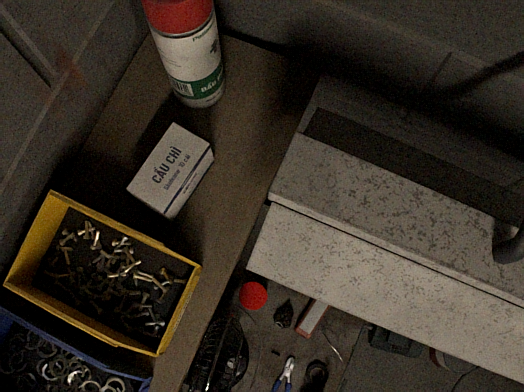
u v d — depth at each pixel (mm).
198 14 405
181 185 495
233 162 563
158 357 507
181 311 494
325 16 520
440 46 485
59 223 521
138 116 578
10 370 480
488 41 436
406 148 458
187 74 493
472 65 484
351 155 390
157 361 506
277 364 1316
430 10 435
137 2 550
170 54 457
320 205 379
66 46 452
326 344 1331
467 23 427
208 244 539
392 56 536
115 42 543
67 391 472
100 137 571
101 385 475
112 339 440
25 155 461
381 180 385
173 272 510
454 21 433
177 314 487
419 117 636
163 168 499
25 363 483
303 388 1300
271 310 1355
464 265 367
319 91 694
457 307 398
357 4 475
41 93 443
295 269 422
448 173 445
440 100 574
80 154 565
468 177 450
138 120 576
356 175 385
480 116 565
